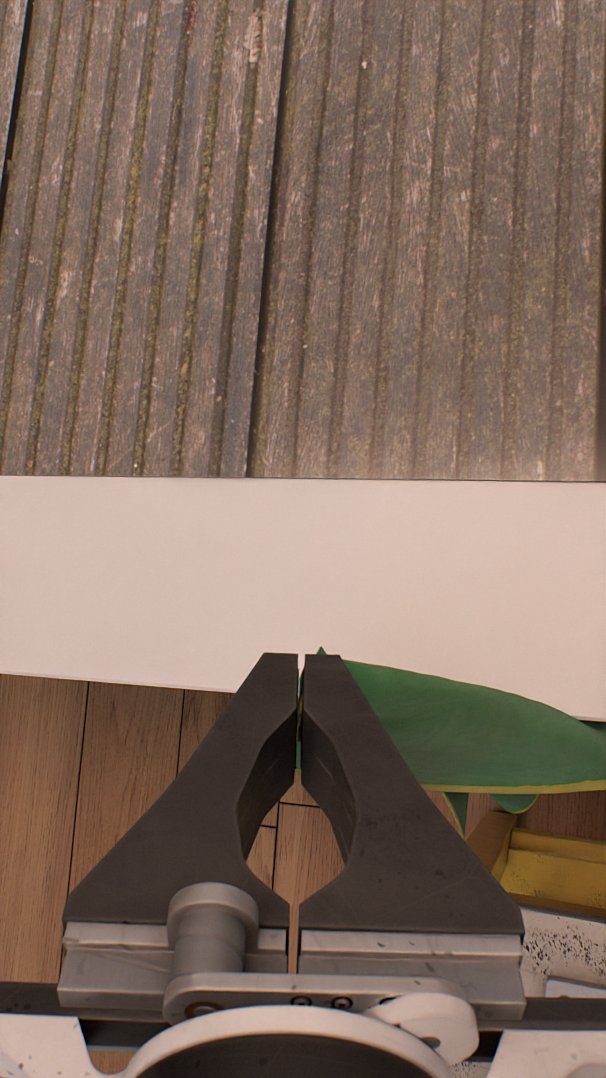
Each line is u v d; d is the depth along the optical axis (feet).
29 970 3.900
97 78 1.582
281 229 1.438
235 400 1.413
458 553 1.293
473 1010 0.487
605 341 1.275
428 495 1.318
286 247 1.431
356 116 1.434
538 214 1.330
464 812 1.305
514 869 2.983
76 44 1.606
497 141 1.364
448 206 1.369
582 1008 0.544
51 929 3.903
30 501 1.494
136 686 3.972
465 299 1.339
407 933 0.556
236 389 1.415
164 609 1.400
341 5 1.474
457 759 1.013
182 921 0.528
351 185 1.418
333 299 1.395
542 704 1.113
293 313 1.410
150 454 1.438
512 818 3.295
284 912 0.564
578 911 2.012
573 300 1.296
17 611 1.468
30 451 1.498
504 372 1.307
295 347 1.400
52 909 3.916
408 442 1.328
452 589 1.288
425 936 0.555
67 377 1.501
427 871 0.591
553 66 1.359
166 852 0.598
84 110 1.578
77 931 0.551
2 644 1.466
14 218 1.581
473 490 1.302
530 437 1.282
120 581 1.428
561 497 1.267
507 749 1.041
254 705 0.716
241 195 1.467
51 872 3.943
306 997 0.483
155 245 1.496
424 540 1.309
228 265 1.453
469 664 1.265
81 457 1.470
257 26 1.510
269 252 1.437
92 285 1.516
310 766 0.734
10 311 1.552
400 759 0.673
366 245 1.395
